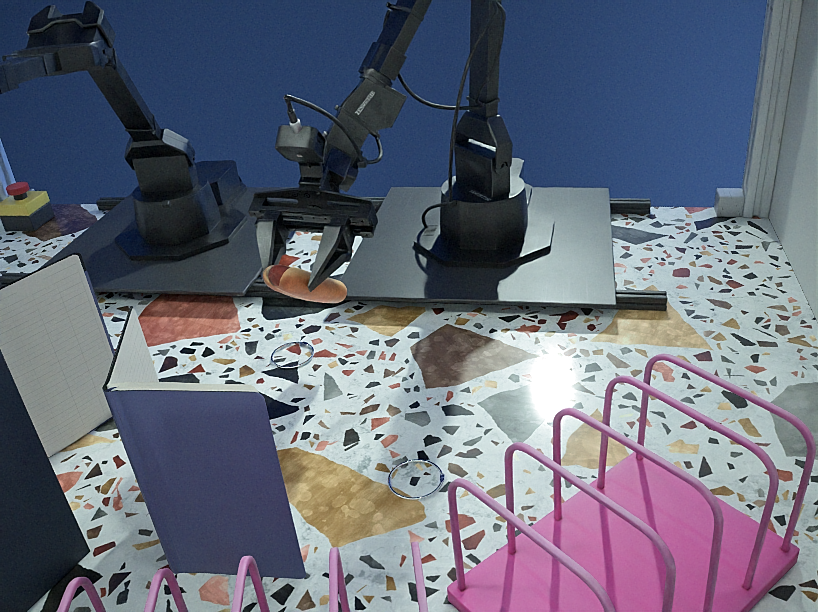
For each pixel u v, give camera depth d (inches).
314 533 27.82
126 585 26.37
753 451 21.23
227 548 25.69
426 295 39.93
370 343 38.35
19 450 24.30
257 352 38.49
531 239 43.69
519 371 35.29
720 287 40.12
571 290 39.14
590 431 31.33
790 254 41.59
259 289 43.00
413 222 47.83
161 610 25.34
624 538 25.52
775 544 24.69
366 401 34.32
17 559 24.92
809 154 38.52
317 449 31.80
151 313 42.82
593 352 36.07
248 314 41.82
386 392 34.77
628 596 23.53
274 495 23.99
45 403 31.70
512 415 32.63
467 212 42.19
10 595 24.89
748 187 45.83
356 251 45.02
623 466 28.47
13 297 29.41
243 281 42.98
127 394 22.45
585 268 40.99
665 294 38.58
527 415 32.55
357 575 26.01
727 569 24.04
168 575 19.91
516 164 49.17
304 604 25.14
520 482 29.18
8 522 24.36
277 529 24.84
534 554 25.29
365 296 40.39
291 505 29.13
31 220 54.23
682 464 29.22
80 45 33.65
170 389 22.37
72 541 26.95
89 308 32.23
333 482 30.04
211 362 38.06
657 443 30.35
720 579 23.74
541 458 21.76
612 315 38.68
